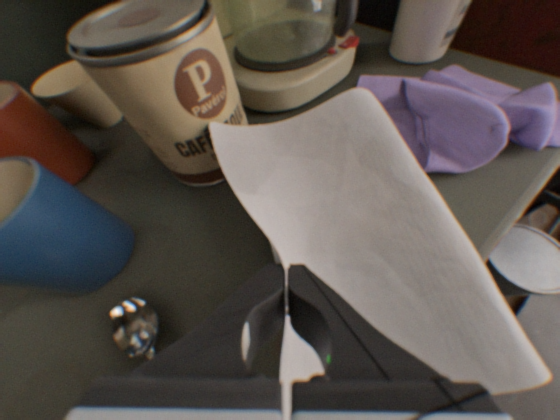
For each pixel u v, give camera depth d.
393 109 0.227
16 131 0.188
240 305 0.083
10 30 0.283
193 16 0.128
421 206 0.145
